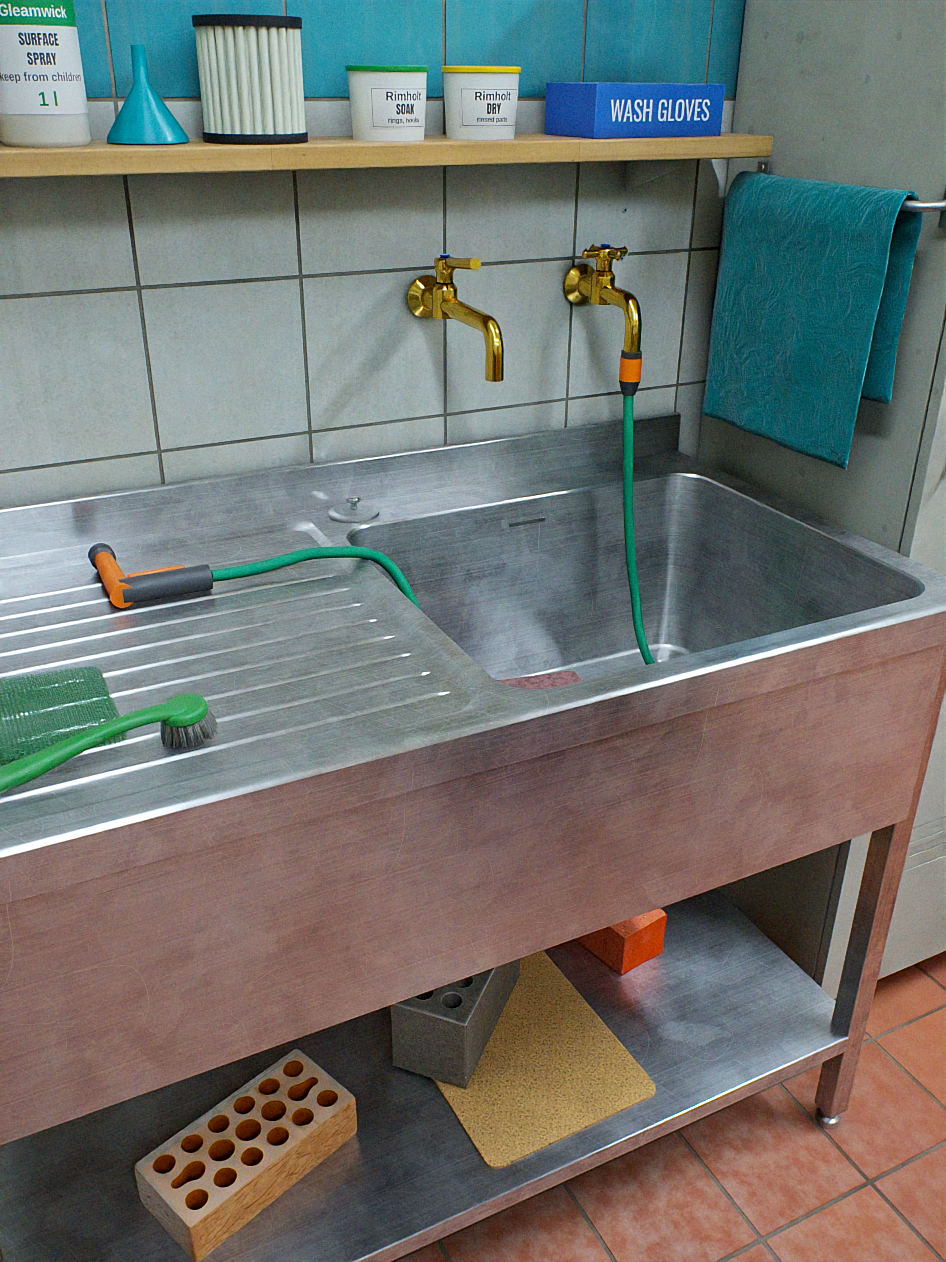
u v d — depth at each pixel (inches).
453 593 61.57
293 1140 53.56
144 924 36.94
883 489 57.50
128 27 47.12
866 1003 62.26
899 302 52.65
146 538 55.56
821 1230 60.96
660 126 54.43
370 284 56.59
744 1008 64.84
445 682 43.33
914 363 54.12
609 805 44.89
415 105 49.25
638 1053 61.79
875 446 57.40
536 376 63.26
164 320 52.74
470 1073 59.74
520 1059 61.12
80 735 37.11
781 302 57.12
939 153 50.50
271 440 57.64
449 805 40.93
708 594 66.38
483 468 63.30
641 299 64.31
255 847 37.70
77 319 50.98
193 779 36.82
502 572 62.53
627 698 42.50
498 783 41.60
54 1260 50.75
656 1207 62.09
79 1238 51.71
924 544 57.09
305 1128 54.17
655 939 67.89
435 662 44.78
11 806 35.80
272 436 57.64
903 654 49.20
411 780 39.30
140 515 55.35
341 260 55.40
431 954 43.78
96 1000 37.34
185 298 52.76
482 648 63.89
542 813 43.33
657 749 44.80
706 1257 59.50
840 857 66.38
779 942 73.42
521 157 51.02
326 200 53.85
